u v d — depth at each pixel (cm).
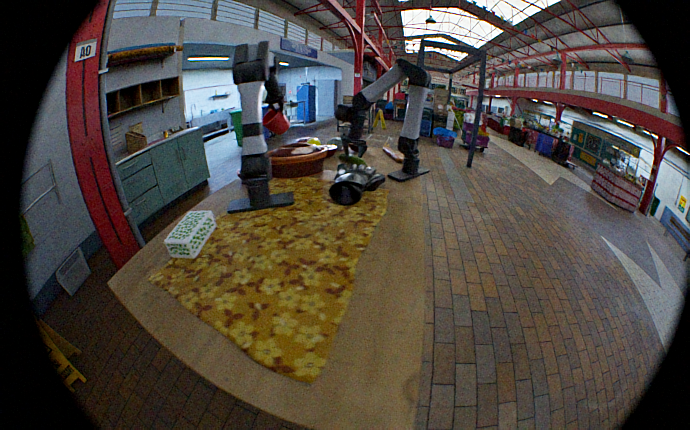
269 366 23.6
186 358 21.3
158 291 30.3
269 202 59.5
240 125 434.4
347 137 87.3
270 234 48.9
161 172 185.0
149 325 23.6
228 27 247.3
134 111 153.4
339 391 21.7
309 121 751.1
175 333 24.3
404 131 74.9
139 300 27.0
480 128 480.2
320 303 33.7
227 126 678.1
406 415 18.7
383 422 18.1
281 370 23.4
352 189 68.6
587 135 729.2
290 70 914.5
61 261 66.7
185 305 29.3
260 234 48.7
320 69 891.2
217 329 27.0
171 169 199.4
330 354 26.3
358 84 807.9
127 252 114.8
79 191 95.9
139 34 99.5
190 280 34.4
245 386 20.4
